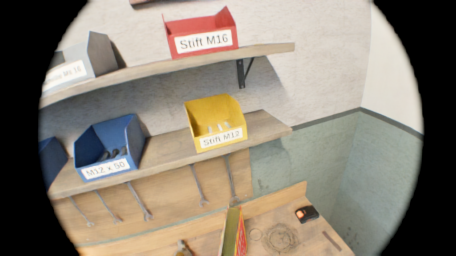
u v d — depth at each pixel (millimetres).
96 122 515
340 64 697
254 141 485
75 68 290
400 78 608
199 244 823
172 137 558
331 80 720
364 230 976
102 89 481
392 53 608
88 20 389
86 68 298
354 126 907
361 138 896
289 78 655
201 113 586
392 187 751
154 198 695
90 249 704
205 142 449
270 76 628
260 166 815
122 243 741
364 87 803
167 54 498
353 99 813
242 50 366
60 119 472
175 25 449
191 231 835
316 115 781
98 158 489
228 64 565
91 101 484
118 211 670
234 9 495
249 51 371
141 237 760
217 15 441
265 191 909
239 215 612
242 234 655
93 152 470
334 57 673
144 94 527
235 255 498
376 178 845
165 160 446
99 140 520
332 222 1302
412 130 604
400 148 681
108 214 662
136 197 635
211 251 785
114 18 412
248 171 784
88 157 439
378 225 859
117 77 316
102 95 488
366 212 946
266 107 681
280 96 678
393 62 618
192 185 723
